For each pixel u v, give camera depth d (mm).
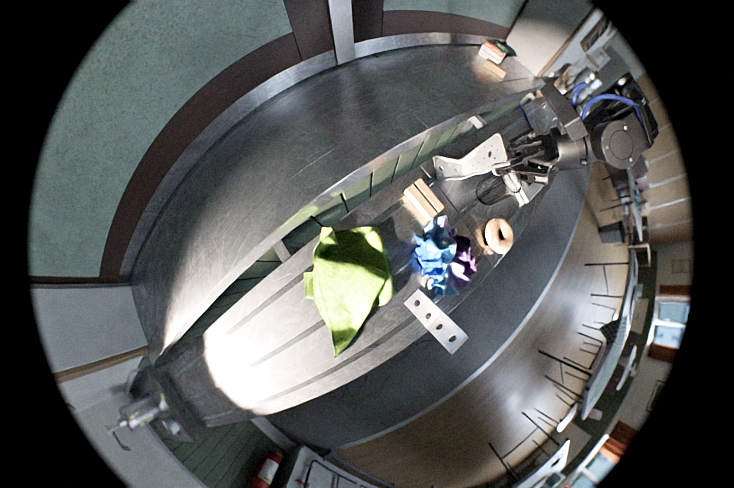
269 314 324
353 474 863
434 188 343
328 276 297
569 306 993
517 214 329
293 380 306
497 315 1047
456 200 339
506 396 933
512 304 1049
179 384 296
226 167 250
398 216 339
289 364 311
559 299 1016
